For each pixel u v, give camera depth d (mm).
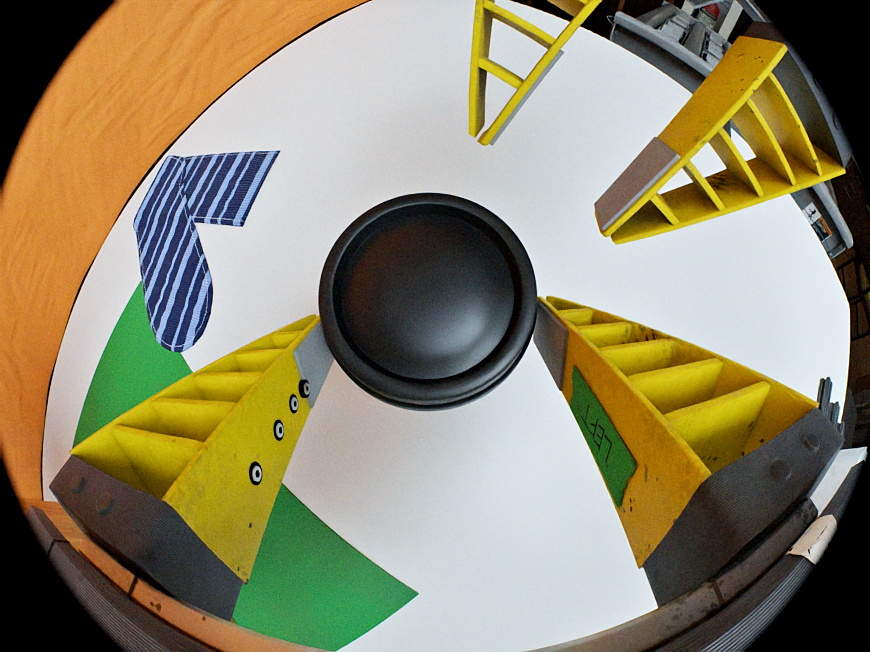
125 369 193
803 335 182
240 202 220
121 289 213
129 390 189
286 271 208
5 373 96
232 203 221
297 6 246
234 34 213
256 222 218
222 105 261
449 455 180
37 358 163
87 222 193
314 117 242
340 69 260
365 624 149
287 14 246
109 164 189
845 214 1047
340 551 164
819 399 157
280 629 145
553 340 86
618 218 67
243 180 226
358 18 293
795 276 198
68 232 170
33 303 143
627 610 143
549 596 154
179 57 178
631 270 202
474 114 60
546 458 177
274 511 170
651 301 196
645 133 233
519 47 264
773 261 202
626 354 63
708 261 203
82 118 115
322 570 160
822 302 189
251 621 145
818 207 340
